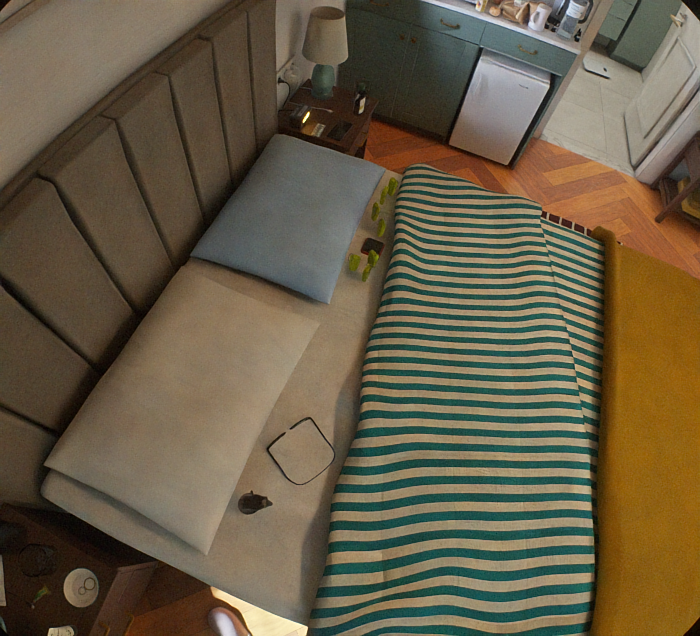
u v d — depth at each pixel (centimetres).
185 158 118.8
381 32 223.0
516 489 105.4
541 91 217.0
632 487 109.4
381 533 97.0
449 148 272.1
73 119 83.6
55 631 75.0
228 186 153.7
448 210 153.0
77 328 99.6
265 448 109.2
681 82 241.3
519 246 146.8
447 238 145.9
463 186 159.0
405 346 122.3
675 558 99.9
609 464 107.6
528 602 91.7
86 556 93.0
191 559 93.3
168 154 110.2
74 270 91.3
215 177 140.4
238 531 98.4
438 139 275.1
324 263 128.6
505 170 267.9
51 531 95.5
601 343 135.3
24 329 82.1
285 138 155.3
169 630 128.8
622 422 119.0
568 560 95.8
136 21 88.1
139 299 123.5
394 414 111.3
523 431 113.6
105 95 89.6
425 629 85.3
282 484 105.3
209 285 120.4
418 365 120.0
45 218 77.5
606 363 126.3
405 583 91.4
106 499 97.2
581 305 142.3
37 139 76.5
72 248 88.6
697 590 94.7
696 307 146.7
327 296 127.5
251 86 141.1
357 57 240.9
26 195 73.5
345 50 172.0
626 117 324.2
